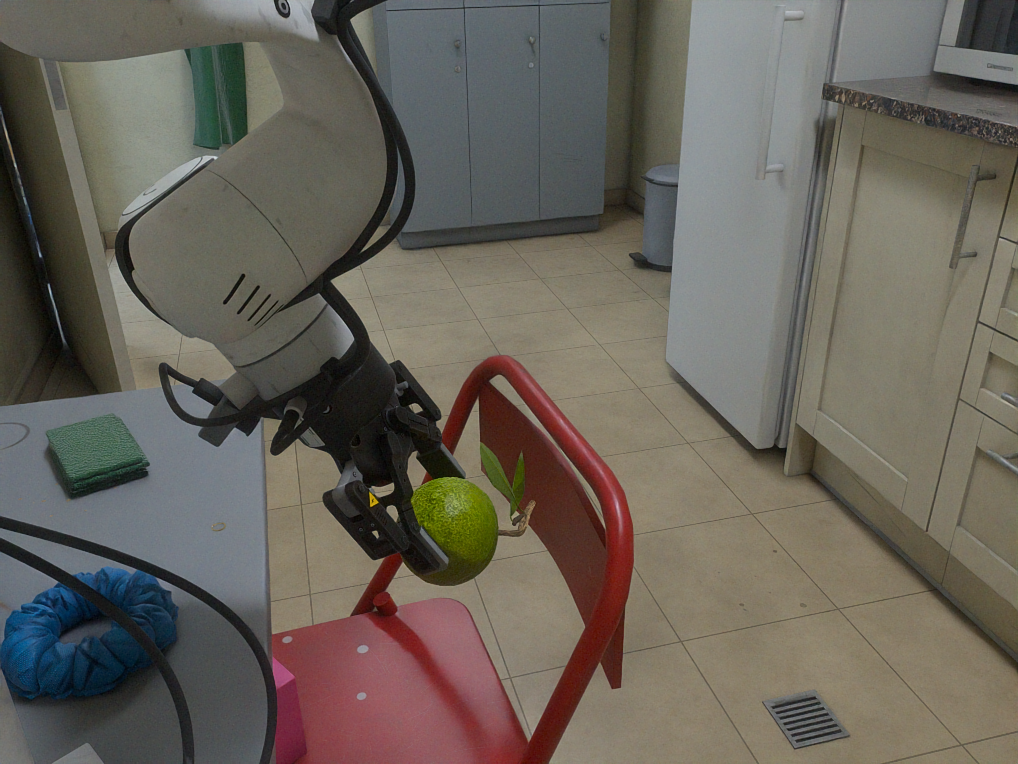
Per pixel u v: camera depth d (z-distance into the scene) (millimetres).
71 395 2597
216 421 514
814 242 1954
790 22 1809
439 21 3387
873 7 1755
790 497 2062
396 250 3782
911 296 1645
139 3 299
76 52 304
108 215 3802
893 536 1882
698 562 1852
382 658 991
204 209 407
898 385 1713
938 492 1634
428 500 612
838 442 1916
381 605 1042
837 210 1813
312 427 539
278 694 824
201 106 3554
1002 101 1502
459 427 996
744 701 1516
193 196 412
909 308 1655
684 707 1506
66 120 1941
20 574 702
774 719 1480
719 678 1563
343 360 528
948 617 1697
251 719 566
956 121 1424
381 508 544
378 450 567
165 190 468
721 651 1621
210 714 570
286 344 511
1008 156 1384
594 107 3689
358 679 963
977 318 1489
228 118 3733
